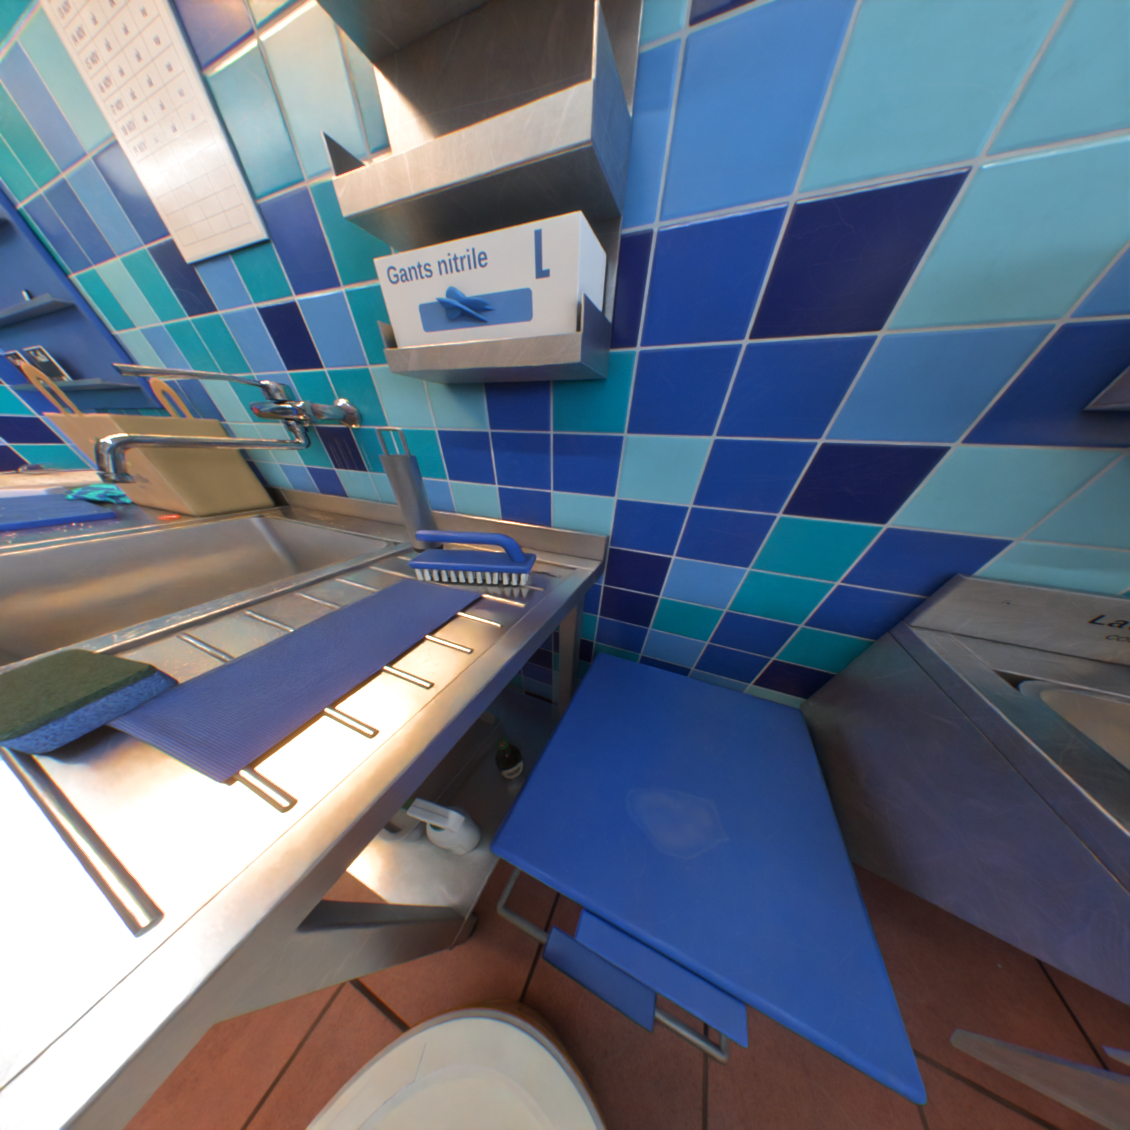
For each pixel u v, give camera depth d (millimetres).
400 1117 277
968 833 240
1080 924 175
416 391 444
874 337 250
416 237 297
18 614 447
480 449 463
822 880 284
